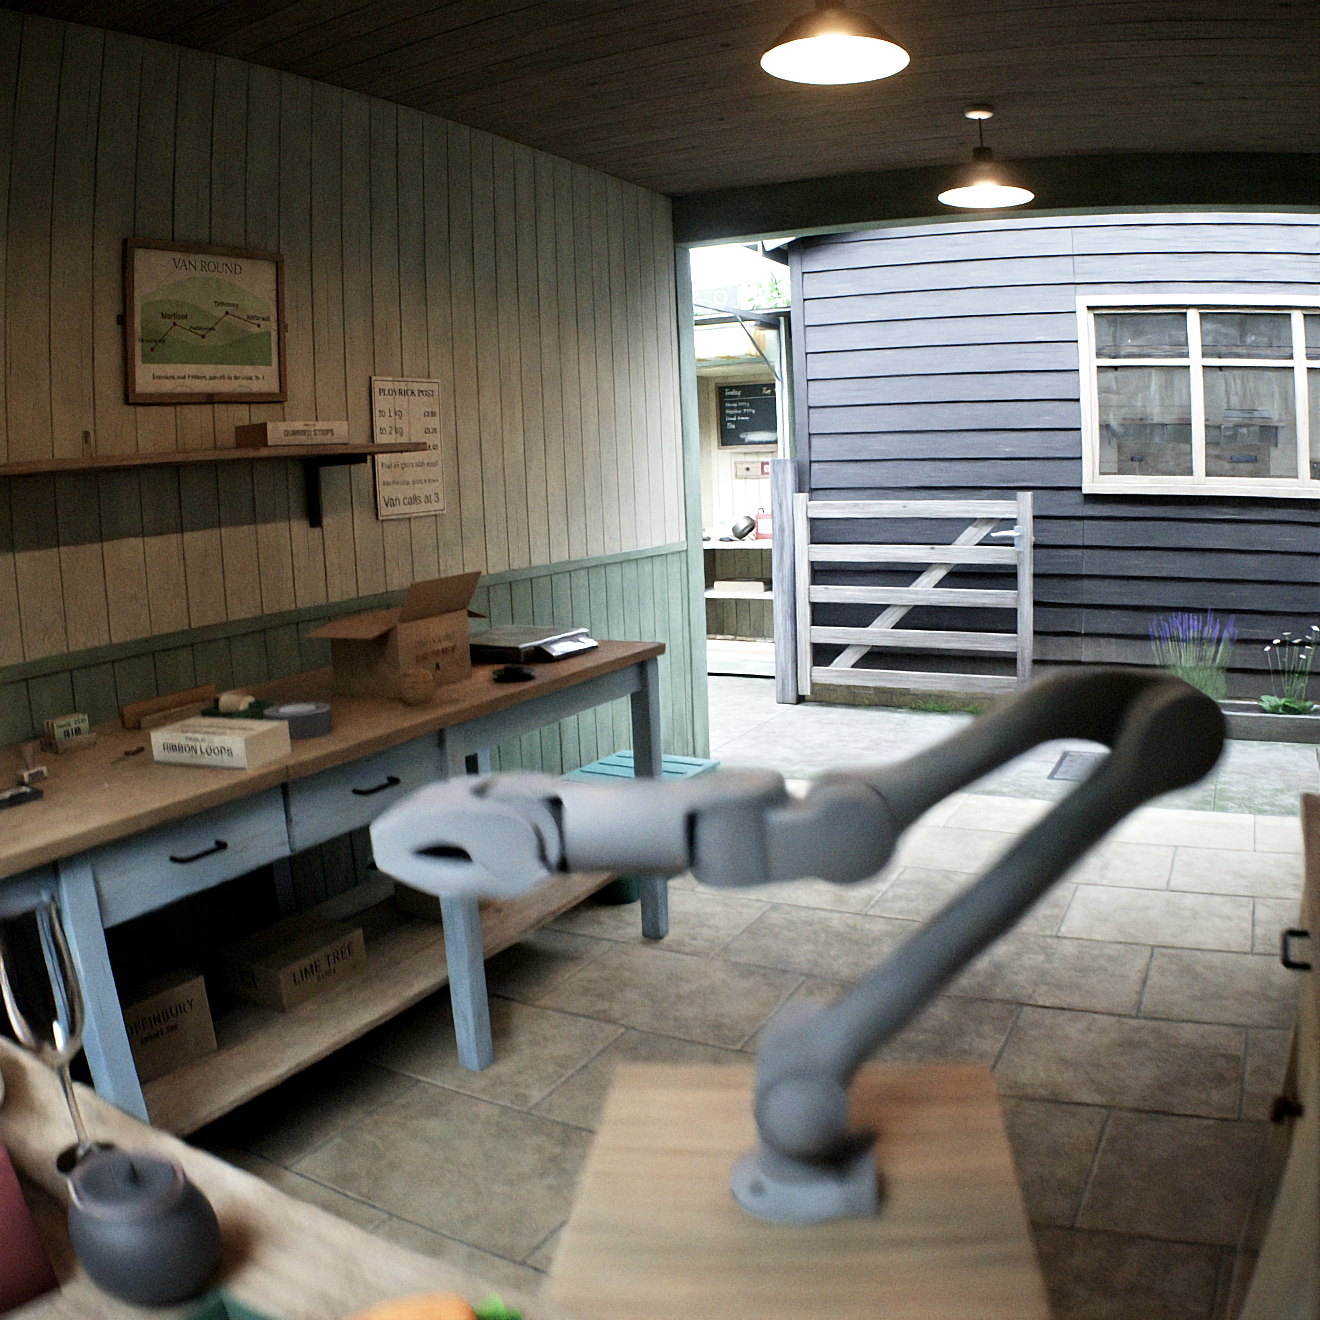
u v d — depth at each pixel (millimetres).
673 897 3557
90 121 2131
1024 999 2698
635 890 3526
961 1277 669
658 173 4074
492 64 2772
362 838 3111
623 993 2888
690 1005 2804
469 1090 2408
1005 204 3368
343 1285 611
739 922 3331
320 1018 2254
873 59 2146
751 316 6234
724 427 7532
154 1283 544
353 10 2285
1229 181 3449
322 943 2407
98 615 2316
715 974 2980
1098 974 2788
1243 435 7909
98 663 2314
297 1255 638
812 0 2388
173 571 2500
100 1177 580
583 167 3912
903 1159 822
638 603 4417
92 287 2219
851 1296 663
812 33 1943
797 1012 810
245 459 2489
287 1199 701
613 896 3528
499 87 2966
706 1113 913
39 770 1839
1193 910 3123
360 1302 595
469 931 2444
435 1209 1956
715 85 3047
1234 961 2751
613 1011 2787
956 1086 925
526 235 3641
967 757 711
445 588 2559
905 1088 930
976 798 4417
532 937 3276
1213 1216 1712
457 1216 1935
